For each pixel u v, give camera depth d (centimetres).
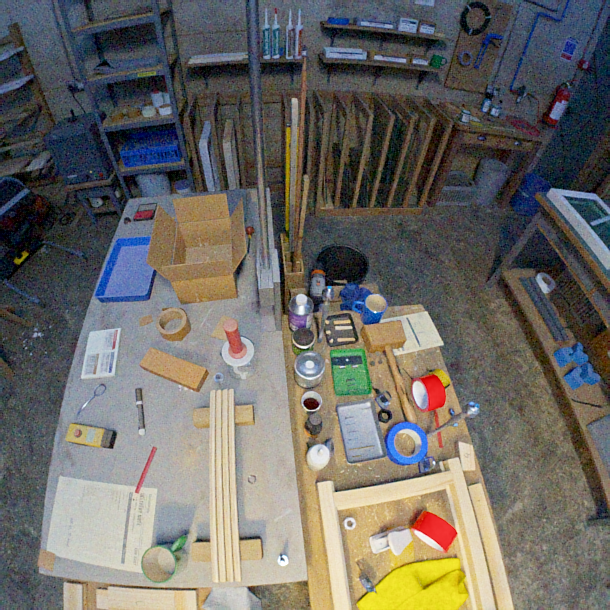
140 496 68.4
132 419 79.9
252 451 77.3
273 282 78.8
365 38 191.8
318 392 94.8
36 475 134.4
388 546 67.6
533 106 236.6
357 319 111.2
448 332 201.2
